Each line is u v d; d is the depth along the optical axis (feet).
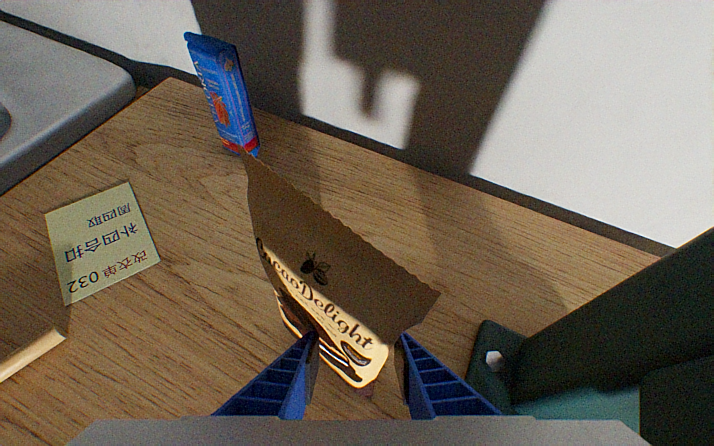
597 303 0.527
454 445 0.194
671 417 0.324
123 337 0.797
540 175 1.033
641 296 0.435
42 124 1.237
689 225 0.940
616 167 0.910
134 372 0.756
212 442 0.197
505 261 0.950
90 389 0.734
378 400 0.742
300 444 0.195
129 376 0.751
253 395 0.352
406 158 1.228
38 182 1.045
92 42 1.565
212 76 0.889
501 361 0.738
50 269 0.886
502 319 0.855
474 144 1.055
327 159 1.146
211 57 0.841
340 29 0.967
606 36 0.712
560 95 0.838
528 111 0.903
